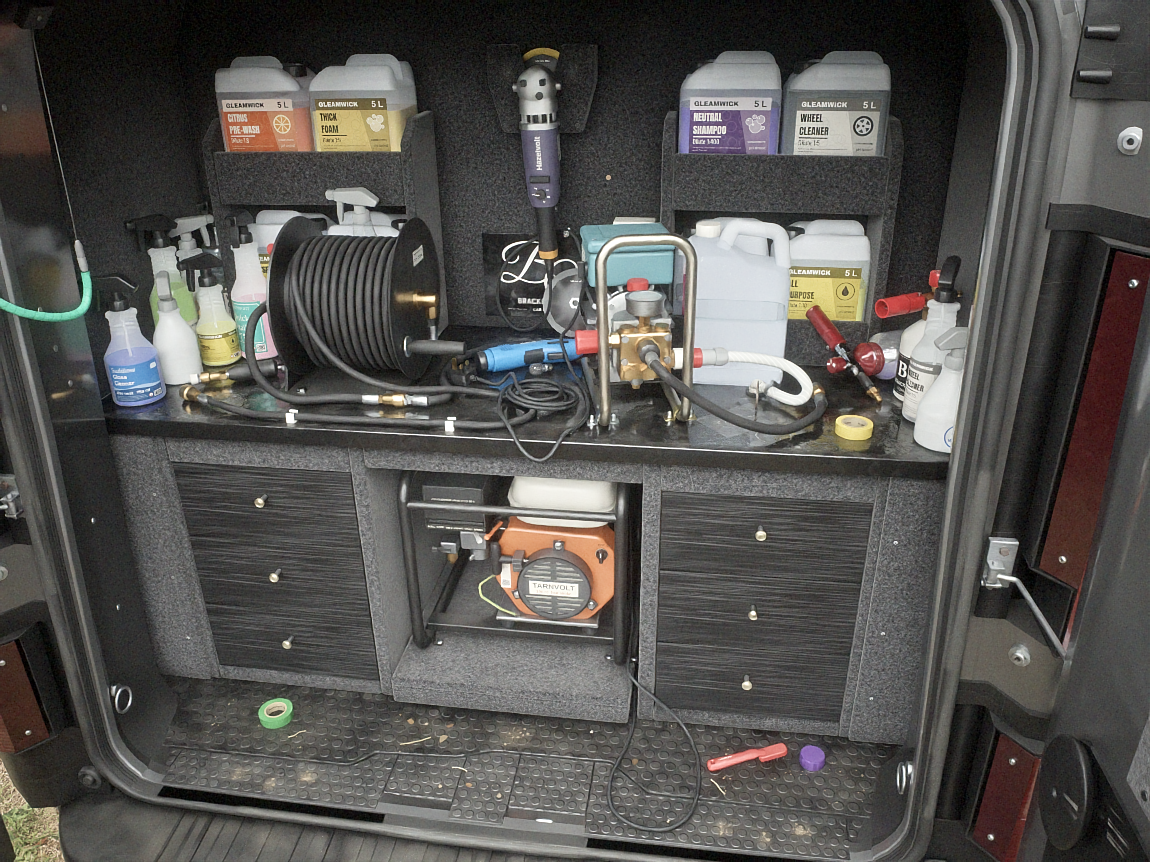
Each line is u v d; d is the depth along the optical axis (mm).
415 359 1702
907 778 1520
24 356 1324
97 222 1671
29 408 1355
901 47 1686
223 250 1883
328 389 1722
